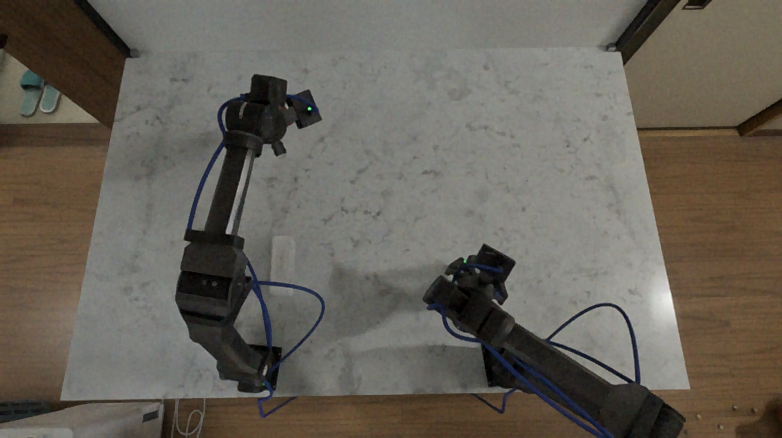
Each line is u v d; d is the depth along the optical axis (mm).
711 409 1607
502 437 1578
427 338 970
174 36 1133
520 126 1129
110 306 990
